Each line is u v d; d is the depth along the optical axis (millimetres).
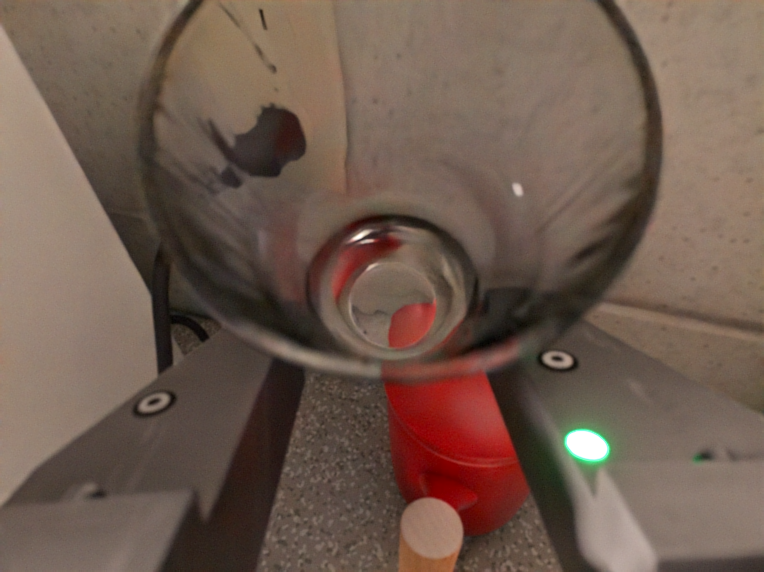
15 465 215
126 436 84
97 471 76
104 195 344
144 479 73
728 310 237
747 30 162
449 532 175
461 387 205
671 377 87
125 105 278
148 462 77
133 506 60
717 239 214
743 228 207
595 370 91
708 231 213
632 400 82
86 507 61
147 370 285
